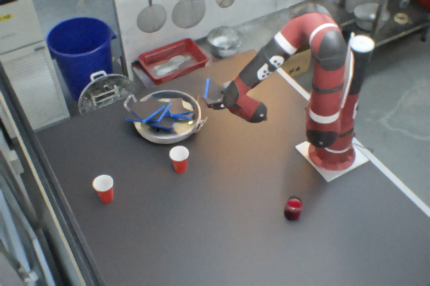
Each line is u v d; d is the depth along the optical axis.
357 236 1.913
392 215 1.974
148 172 2.140
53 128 2.324
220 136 2.273
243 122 2.330
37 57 2.863
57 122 3.252
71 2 4.309
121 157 2.199
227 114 2.367
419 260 1.842
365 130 3.246
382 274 1.807
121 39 2.933
